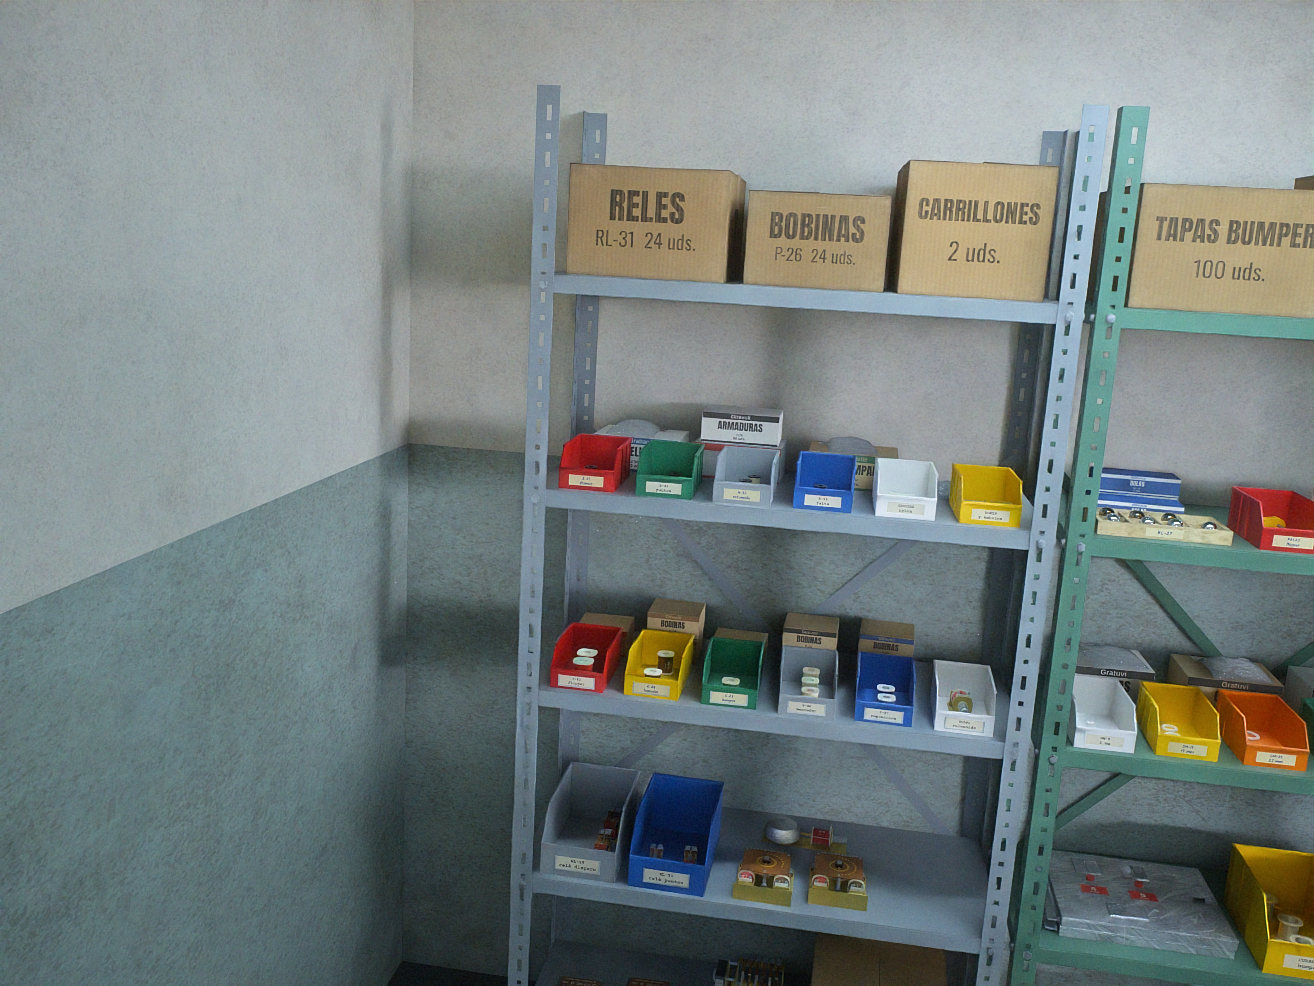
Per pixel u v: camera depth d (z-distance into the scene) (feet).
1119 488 7.080
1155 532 6.400
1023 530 6.443
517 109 7.699
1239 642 7.598
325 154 6.588
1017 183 6.227
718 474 6.837
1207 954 6.858
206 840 5.914
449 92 7.749
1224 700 6.915
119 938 5.221
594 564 8.205
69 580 4.665
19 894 4.522
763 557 8.000
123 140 4.768
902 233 6.372
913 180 6.293
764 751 8.264
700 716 6.930
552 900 8.604
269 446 6.226
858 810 8.235
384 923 8.602
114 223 4.756
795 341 7.693
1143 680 7.217
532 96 7.667
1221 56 6.975
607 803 8.036
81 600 4.747
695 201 6.508
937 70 7.242
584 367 7.936
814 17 7.298
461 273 7.967
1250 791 7.769
